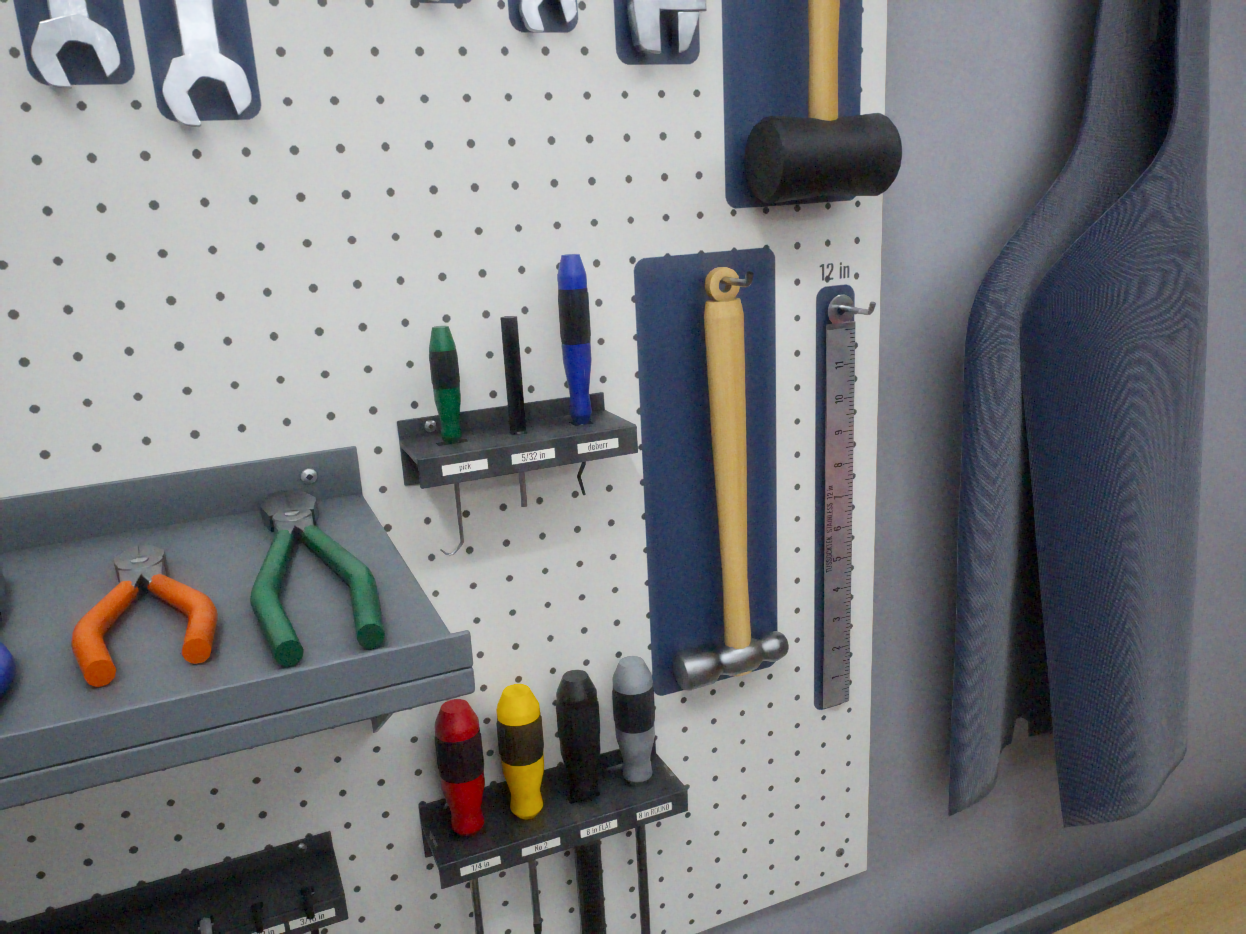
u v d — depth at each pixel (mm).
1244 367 942
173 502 569
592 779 692
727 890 816
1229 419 952
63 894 601
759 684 777
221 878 636
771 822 818
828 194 651
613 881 767
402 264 591
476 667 675
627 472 685
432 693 380
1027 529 861
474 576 658
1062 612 795
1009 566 811
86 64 504
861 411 752
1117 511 775
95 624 416
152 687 382
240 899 618
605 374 661
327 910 614
